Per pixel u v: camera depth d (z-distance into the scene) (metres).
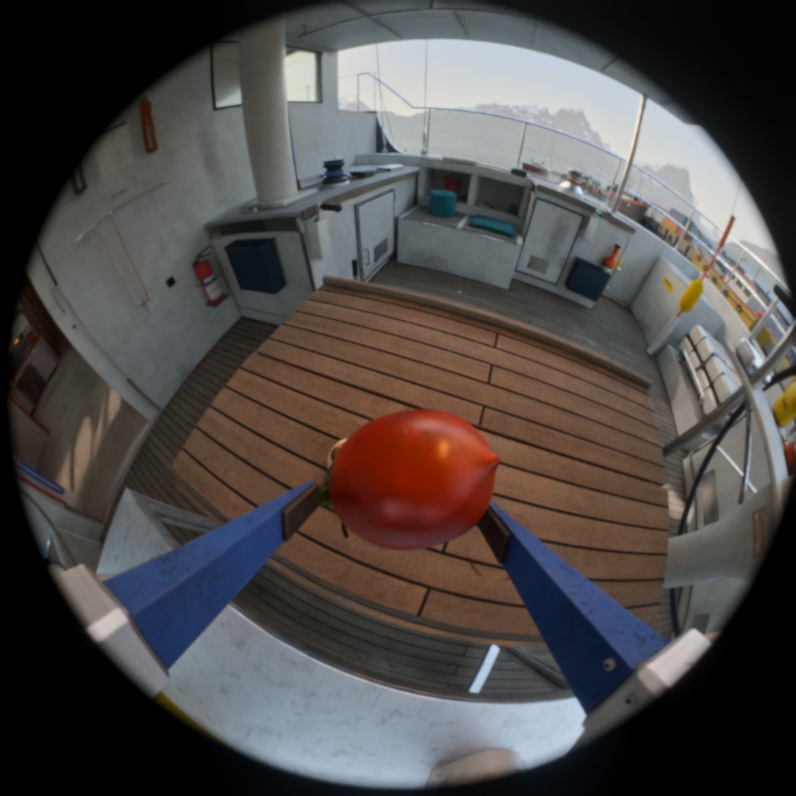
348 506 0.076
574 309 1.914
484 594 0.256
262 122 0.595
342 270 1.438
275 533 0.062
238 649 0.194
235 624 0.222
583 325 1.786
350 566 0.277
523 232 1.707
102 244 0.446
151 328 0.965
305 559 0.277
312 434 0.386
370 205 1.372
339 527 0.308
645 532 0.274
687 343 1.197
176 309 1.105
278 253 1.102
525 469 0.361
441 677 0.553
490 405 0.429
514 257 1.718
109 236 0.466
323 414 0.407
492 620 0.232
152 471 0.949
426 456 0.070
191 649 0.162
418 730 0.132
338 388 0.438
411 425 0.079
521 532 0.065
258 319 1.656
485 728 0.123
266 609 0.685
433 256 1.989
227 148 0.824
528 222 1.599
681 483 0.960
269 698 0.144
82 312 0.472
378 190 1.399
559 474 0.354
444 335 0.527
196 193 0.848
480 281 2.020
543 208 1.437
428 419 0.081
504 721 0.128
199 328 1.340
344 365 0.469
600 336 1.726
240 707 0.111
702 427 0.298
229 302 1.526
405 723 0.143
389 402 0.425
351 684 0.190
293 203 0.988
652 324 1.701
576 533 0.296
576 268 1.624
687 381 1.218
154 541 0.267
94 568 0.356
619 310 2.045
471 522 0.073
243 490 0.323
